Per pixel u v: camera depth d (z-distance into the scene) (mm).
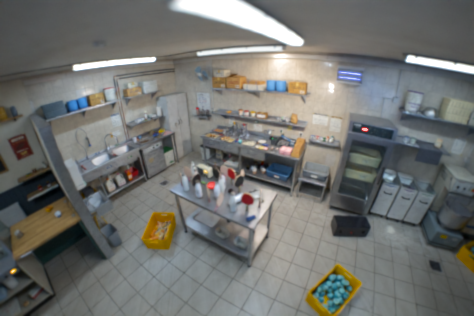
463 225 1807
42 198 2612
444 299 1428
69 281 1847
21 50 791
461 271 1655
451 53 1026
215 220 2822
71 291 1732
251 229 1880
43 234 1539
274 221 3082
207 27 1248
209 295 1948
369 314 1541
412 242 2301
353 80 2778
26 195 2352
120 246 2518
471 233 1990
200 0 505
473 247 1838
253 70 3694
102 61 2396
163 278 2120
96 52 1616
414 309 1447
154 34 1294
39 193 2435
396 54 1769
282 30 1106
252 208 2141
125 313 1636
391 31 898
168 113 4526
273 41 2033
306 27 1184
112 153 3559
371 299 1692
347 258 2284
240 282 2113
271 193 2383
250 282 2108
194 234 2845
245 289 2021
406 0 461
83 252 2311
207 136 4219
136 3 615
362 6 620
